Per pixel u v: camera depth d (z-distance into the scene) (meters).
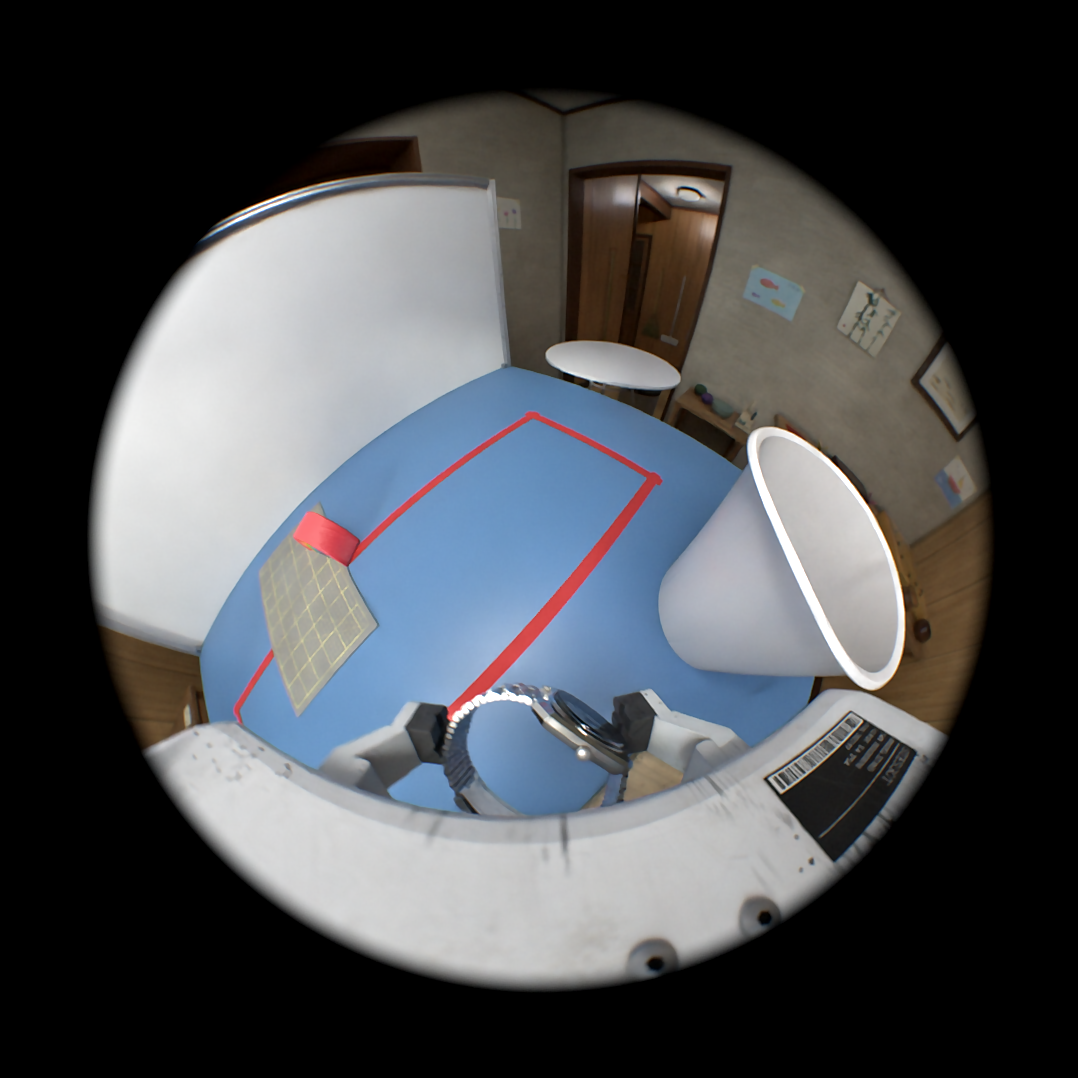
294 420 0.344
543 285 1.022
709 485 0.463
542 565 0.376
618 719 0.068
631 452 0.509
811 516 0.196
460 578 0.366
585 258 0.976
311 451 0.430
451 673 0.293
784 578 0.104
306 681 0.254
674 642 0.287
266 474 0.340
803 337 0.432
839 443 0.581
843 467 0.545
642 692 0.070
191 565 0.185
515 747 0.242
